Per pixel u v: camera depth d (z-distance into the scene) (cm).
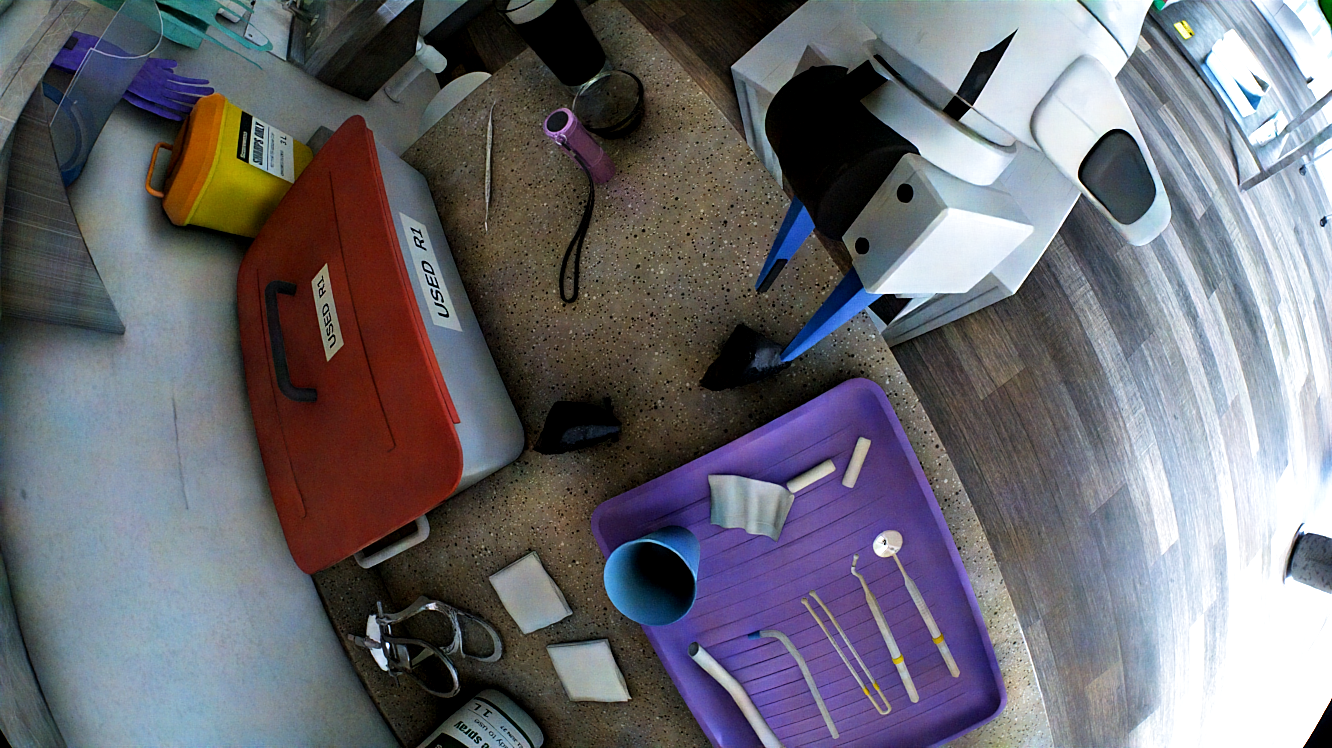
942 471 29.0
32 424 11.6
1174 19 62.5
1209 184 74.6
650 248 37.8
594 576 36.1
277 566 33.2
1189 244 79.5
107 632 11.5
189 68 41.2
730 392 34.6
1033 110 8.6
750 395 34.1
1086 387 92.4
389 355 30.1
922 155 12.1
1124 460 84.8
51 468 12.6
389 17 78.5
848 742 27.1
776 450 32.7
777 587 31.3
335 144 36.7
